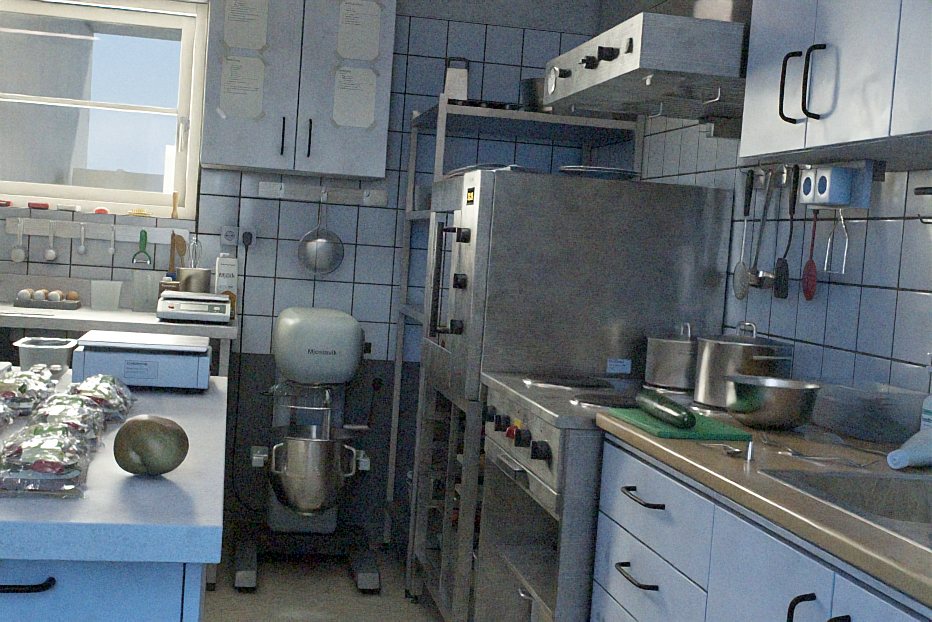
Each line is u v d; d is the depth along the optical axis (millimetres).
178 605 1390
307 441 4193
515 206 3343
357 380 4808
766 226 3241
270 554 4655
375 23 4392
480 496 3925
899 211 2598
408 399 4852
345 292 4772
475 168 4835
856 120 2091
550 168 4894
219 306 4160
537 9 4839
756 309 3272
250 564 4231
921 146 2078
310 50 4356
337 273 4761
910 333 2529
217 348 4695
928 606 1379
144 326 4004
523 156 4868
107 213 4628
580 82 2962
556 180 3359
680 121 3919
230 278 4399
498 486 3343
